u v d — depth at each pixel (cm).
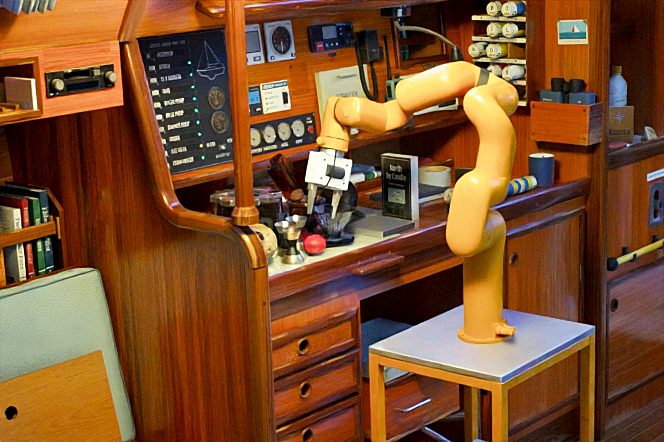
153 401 313.6
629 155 413.8
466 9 418.7
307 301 312.2
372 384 311.9
